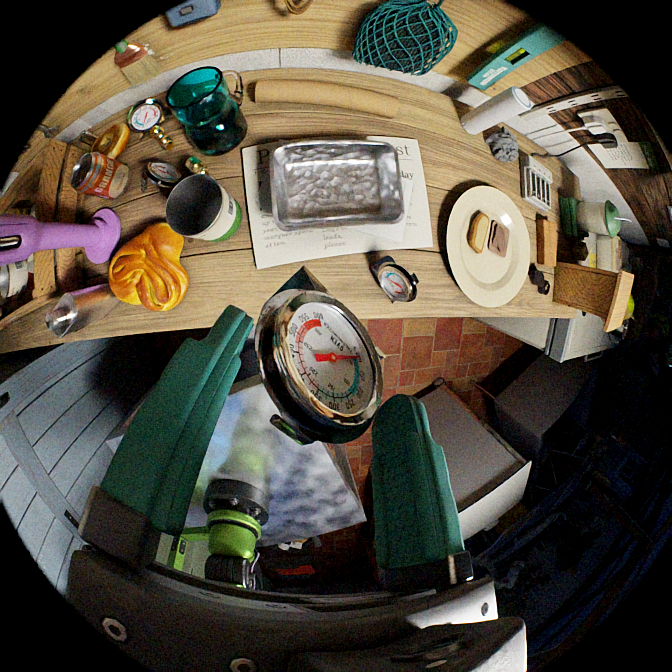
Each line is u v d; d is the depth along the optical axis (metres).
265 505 0.478
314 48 0.186
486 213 0.376
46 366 0.342
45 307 0.235
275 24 0.108
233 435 0.437
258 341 0.082
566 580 1.489
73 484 0.353
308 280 0.127
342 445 0.922
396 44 0.141
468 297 0.429
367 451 1.664
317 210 0.317
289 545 1.166
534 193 0.357
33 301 0.140
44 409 0.310
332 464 0.510
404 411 0.099
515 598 1.707
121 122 0.171
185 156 0.250
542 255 0.414
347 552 2.240
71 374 0.474
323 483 0.527
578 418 1.224
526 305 0.469
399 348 1.436
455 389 1.644
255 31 0.114
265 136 0.270
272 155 0.243
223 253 0.322
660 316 0.798
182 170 0.258
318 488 0.531
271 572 2.226
